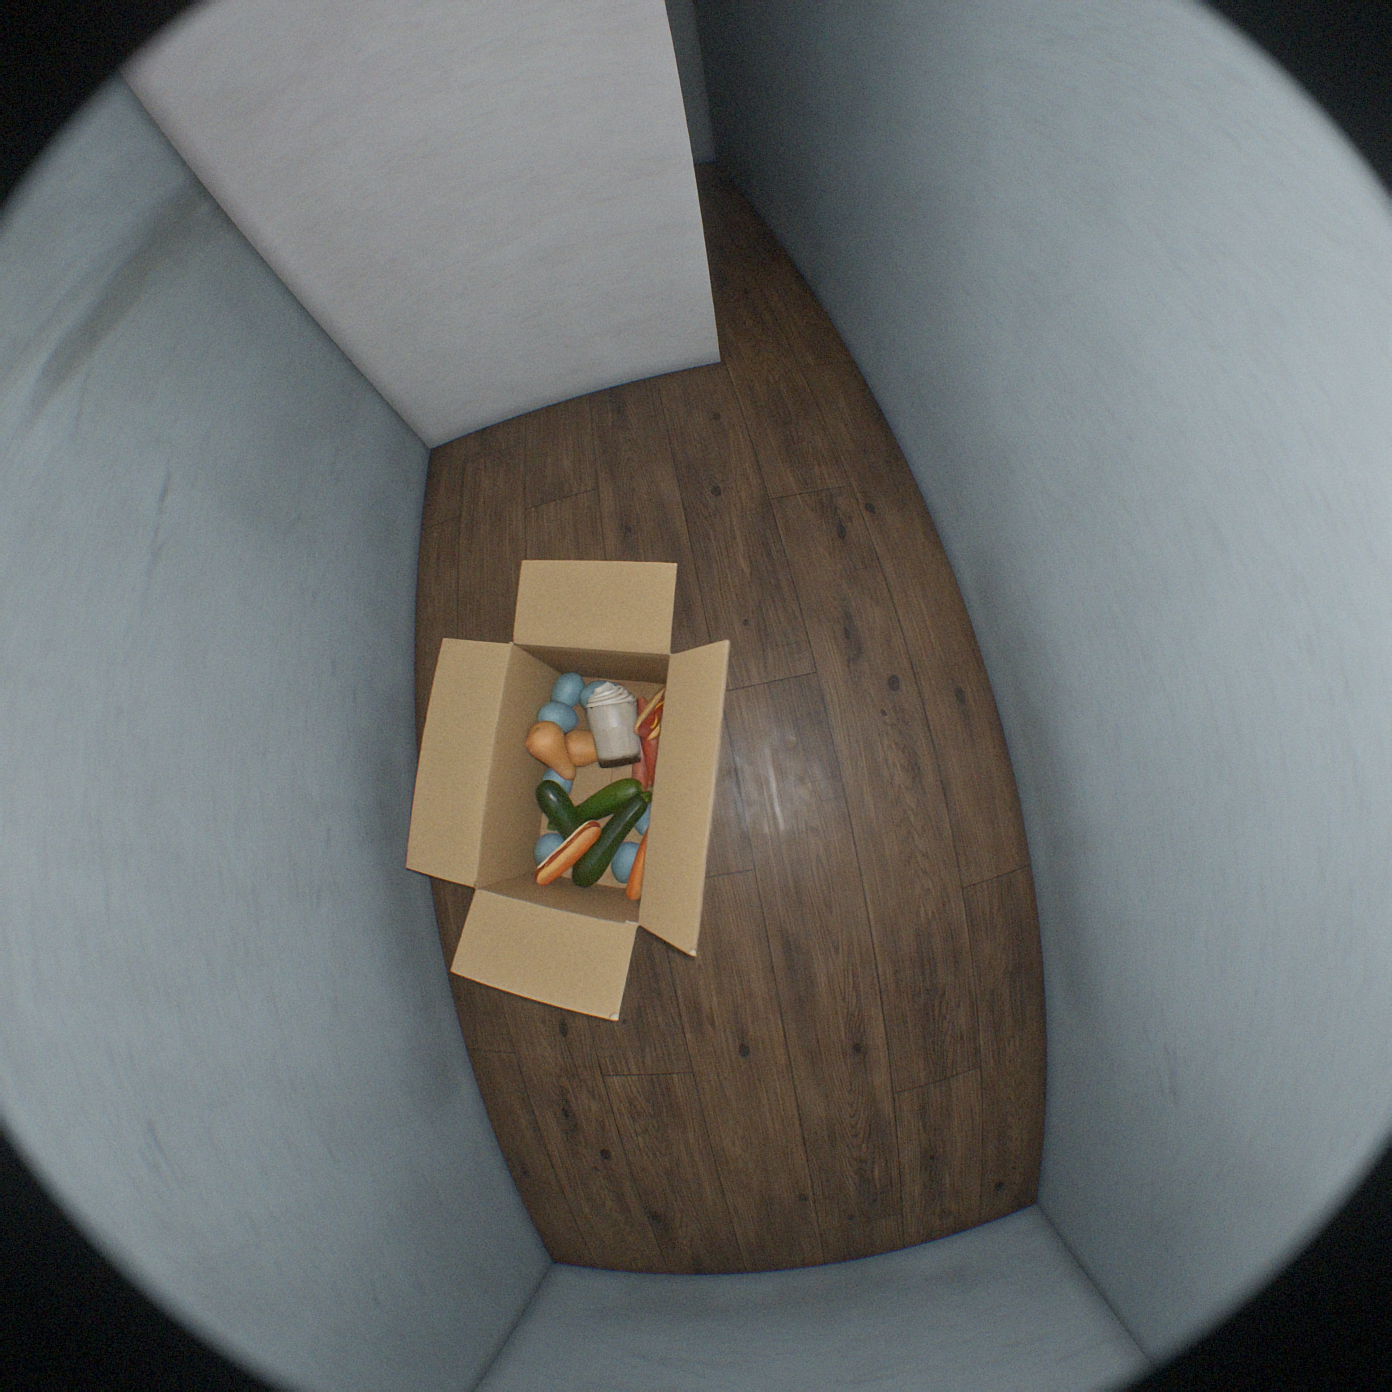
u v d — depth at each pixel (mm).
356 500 829
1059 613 569
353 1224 270
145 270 219
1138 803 439
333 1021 483
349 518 805
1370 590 114
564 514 1020
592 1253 568
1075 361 385
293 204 394
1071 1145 443
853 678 853
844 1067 672
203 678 441
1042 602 605
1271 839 225
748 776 834
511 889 666
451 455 1128
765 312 1130
